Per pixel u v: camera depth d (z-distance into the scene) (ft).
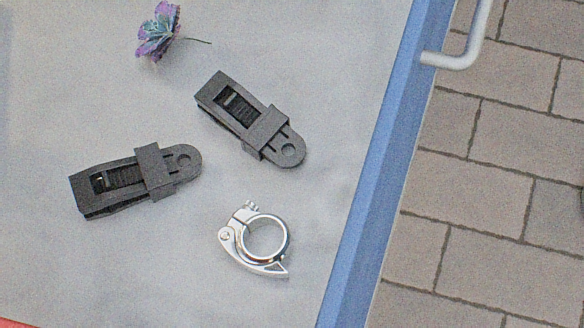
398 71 2.026
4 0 2.918
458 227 4.386
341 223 2.634
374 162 1.936
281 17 2.911
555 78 4.725
